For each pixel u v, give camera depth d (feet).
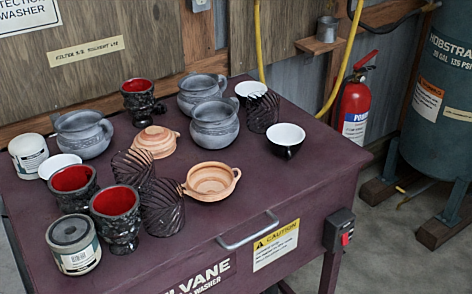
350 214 3.432
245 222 2.741
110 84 3.958
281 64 5.360
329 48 4.895
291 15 4.804
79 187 2.716
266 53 4.868
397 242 6.350
